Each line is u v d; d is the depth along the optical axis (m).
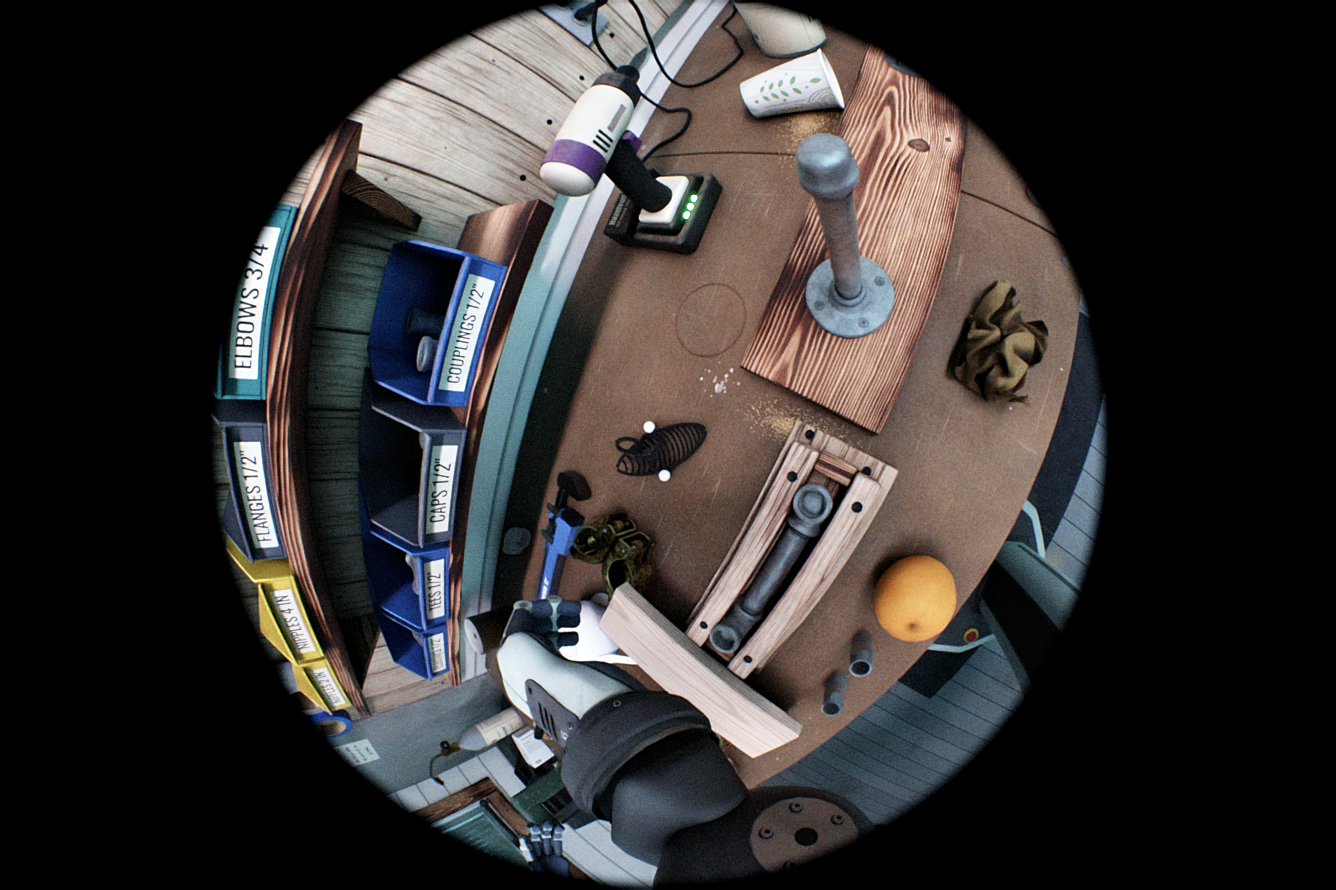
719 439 0.328
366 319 0.252
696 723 0.095
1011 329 0.158
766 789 0.060
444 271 0.291
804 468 0.234
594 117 0.186
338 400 0.259
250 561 0.118
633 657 0.318
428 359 0.216
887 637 0.225
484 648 0.477
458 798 0.656
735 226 0.311
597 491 0.425
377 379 0.203
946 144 0.154
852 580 0.250
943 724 0.662
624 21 0.223
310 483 0.254
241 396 0.091
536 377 0.500
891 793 0.690
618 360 0.404
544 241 0.394
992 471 0.182
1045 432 0.150
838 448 0.249
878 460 0.231
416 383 0.232
